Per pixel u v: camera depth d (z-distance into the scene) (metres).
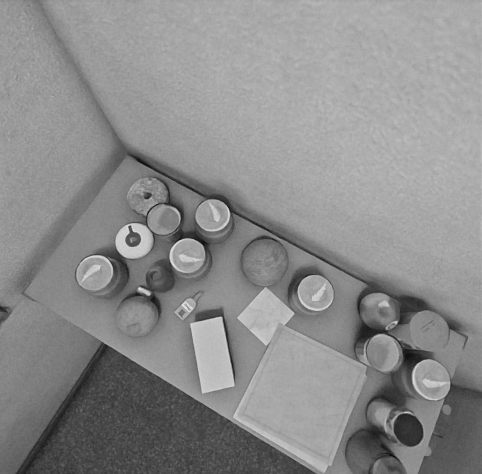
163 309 0.745
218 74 0.429
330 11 0.284
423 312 0.661
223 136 0.563
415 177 0.411
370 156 0.419
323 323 0.747
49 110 0.610
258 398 0.698
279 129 0.466
